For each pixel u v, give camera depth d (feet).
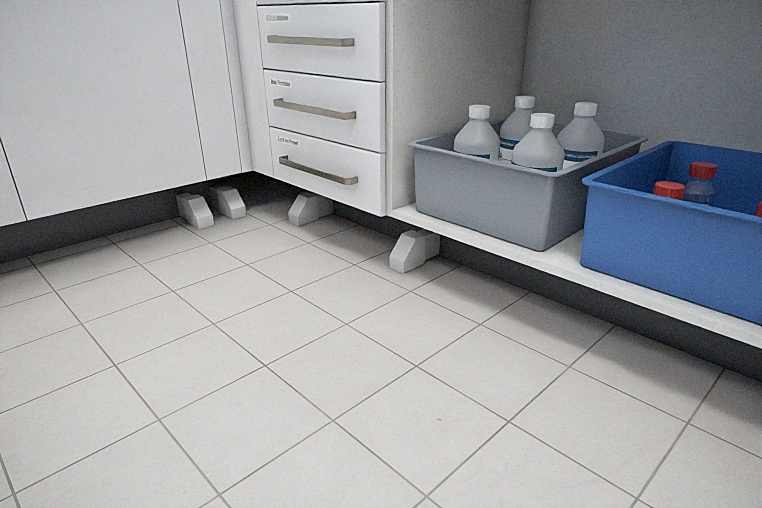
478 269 4.248
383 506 2.227
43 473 2.407
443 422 2.680
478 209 3.421
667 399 2.829
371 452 2.501
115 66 4.022
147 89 4.237
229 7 4.505
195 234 5.012
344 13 3.555
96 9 3.822
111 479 2.371
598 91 4.174
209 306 3.769
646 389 2.904
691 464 2.424
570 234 3.403
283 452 2.506
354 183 3.983
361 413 2.745
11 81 3.601
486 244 3.352
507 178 3.171
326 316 3.630
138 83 4.175
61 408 2.803
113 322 3.583
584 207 3.414
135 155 4.328
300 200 5.207
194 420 2.709
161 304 3.801
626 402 2.809
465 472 2.388
